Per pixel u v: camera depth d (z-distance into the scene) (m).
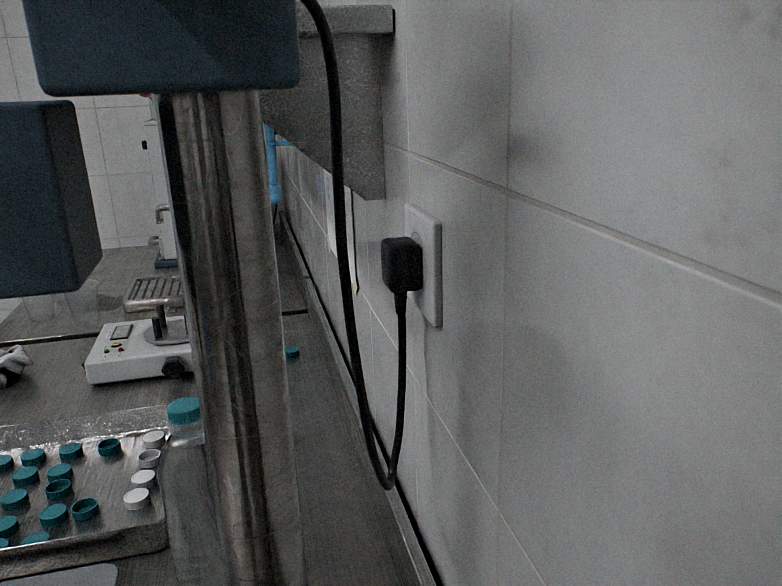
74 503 0.792
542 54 0.291
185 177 0.285
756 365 0.185
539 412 0.336
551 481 0.331
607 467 0.274
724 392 0.199
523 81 0.312
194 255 0.297
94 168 2.035
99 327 1.413
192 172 0.283
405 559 0.618
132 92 0.249
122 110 2.002
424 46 0.462
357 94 0.599
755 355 0.185
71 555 0.698
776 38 0.167
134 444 0.940
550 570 0.345
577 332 0.287
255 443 0.330
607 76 0.243
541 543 0.353
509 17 0.320
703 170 0.198
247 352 0.314
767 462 0.185
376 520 0.767
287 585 0.366
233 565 0.358
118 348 1.162
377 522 0.763
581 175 0.269
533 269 0.324
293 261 1.735
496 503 0.420
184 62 0.248
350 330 0.421
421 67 0.475
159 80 0.248
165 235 1.839
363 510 0.786
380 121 0.612
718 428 0.204
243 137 0.286
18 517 0.788
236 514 0.343
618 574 0.275
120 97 1.989
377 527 0.755
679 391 0.221
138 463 0.892
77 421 0.943
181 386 1.124
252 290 0.307
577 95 0.265
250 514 0.343
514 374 0.364
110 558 0.712
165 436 0.958
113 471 0.876
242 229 0.296
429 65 0.455
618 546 0.272
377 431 0.845
